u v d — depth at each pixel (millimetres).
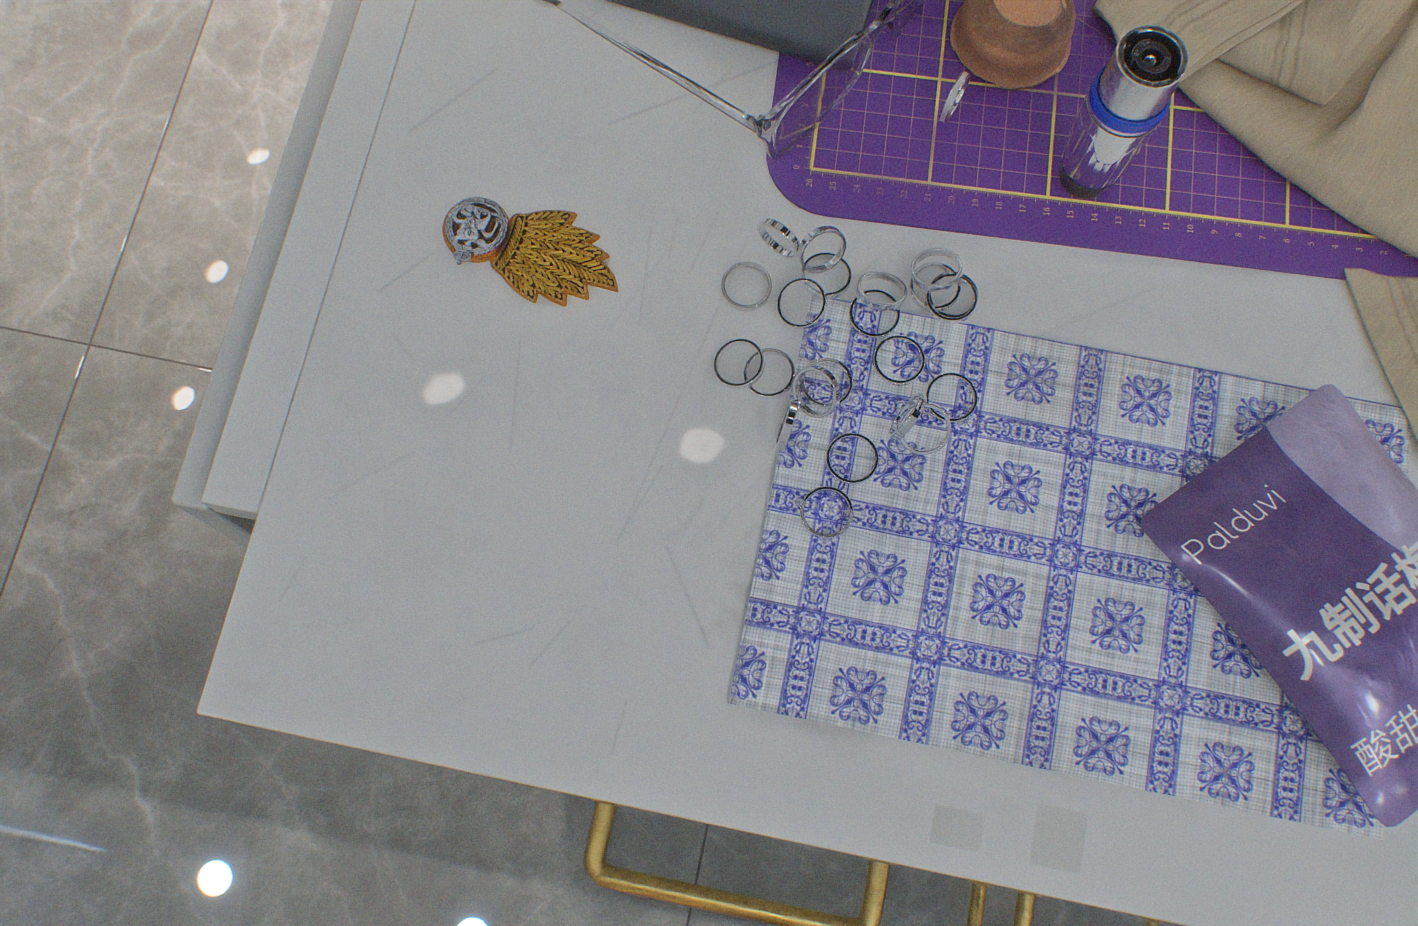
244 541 601
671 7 563
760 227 535
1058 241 543
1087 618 502
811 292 535
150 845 1347
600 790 487
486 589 507
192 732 1377
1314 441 500
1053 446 520
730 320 537
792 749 491
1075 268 543
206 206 1539
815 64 565
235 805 1357
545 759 490
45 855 1344
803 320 537
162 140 1562
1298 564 478
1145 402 525
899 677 496
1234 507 491
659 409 527
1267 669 481
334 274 542
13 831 1350
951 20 571
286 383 530
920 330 533
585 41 572
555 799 1359
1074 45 568
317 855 1344
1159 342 534
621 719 494
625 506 516
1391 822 466
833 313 535
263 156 1556
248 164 1553
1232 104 548
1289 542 481
